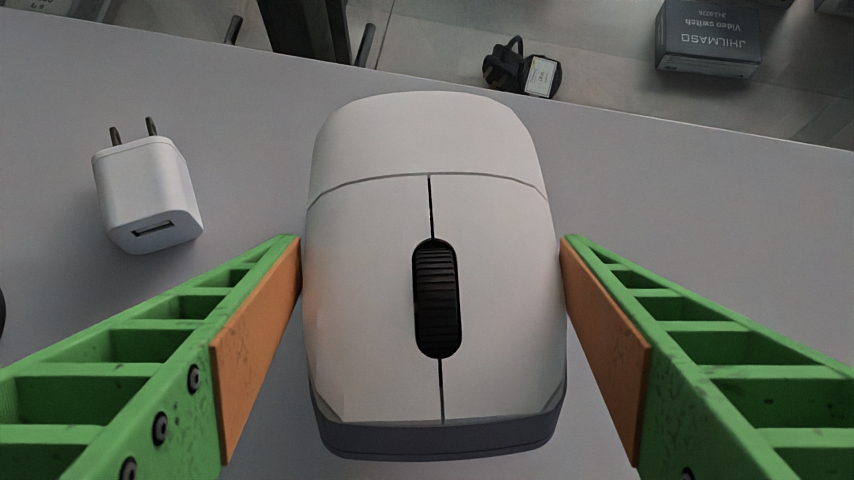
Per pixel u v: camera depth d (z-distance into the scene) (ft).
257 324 0.389
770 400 0.277
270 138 0.822
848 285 0.773
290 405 0.714
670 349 0.300
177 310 0.377
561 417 0.715
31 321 0.739
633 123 0.840
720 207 0.803
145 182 0.702
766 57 2.606
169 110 0.833
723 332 0.325
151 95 0.840
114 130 0.763
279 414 0.711
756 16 2.530
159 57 0.859
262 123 0.829
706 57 2.471
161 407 0.258
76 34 0.868
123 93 0.840
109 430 0.231
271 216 0.787
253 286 0.394
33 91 0.838
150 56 0.859
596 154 0.824
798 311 0.761
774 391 0.276
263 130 0.826
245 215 0.787
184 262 0.766
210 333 0.319
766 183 0.815
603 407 0.720
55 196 0.790
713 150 0.829
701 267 0.777
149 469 0.247
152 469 0.250
